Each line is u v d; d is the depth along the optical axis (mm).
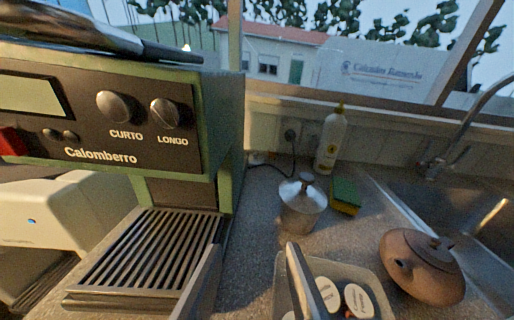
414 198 540
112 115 97
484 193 535
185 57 144
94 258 218
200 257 208
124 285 159
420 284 199
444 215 575
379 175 533
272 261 246
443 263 198
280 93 570
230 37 491
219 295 201
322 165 478
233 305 194
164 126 100
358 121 522
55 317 167
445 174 607
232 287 210
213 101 117
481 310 225
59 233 241
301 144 524
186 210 249
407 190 526
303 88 563
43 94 93
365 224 337
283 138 513
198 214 248
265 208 340
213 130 123
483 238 548
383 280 243
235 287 210
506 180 645
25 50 85
